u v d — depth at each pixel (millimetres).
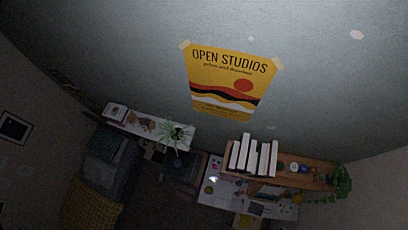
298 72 343
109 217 1321
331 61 273
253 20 262
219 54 375
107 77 675
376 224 410
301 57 300
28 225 720
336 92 347
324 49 256
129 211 1825
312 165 892
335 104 390
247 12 250
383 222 374
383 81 237
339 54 248
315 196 1099
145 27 342
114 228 1472
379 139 450
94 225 1217
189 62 435
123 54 470
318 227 876
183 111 796
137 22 330
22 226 638
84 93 1101
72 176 1543
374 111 335
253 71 395
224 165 924
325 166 879
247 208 1309
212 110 686
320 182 823
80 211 1278
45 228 947
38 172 1002
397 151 443
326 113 447
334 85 329
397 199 352
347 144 594
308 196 1207
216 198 1372
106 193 1498
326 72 306
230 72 427
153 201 1937
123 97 875
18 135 767
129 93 785
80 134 1671
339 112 415
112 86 765
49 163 1168
